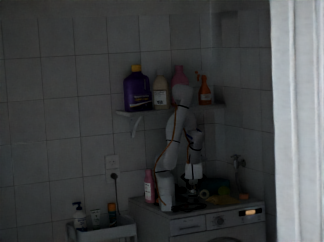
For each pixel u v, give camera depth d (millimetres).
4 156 4327
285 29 1283
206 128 4868
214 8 4762
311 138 1269
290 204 1321
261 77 4362
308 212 1298
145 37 4629
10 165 4347
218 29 4733
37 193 4430
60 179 4482
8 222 4373
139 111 4482
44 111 4404
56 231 4501
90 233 4267
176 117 4225
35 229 4445
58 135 4451
